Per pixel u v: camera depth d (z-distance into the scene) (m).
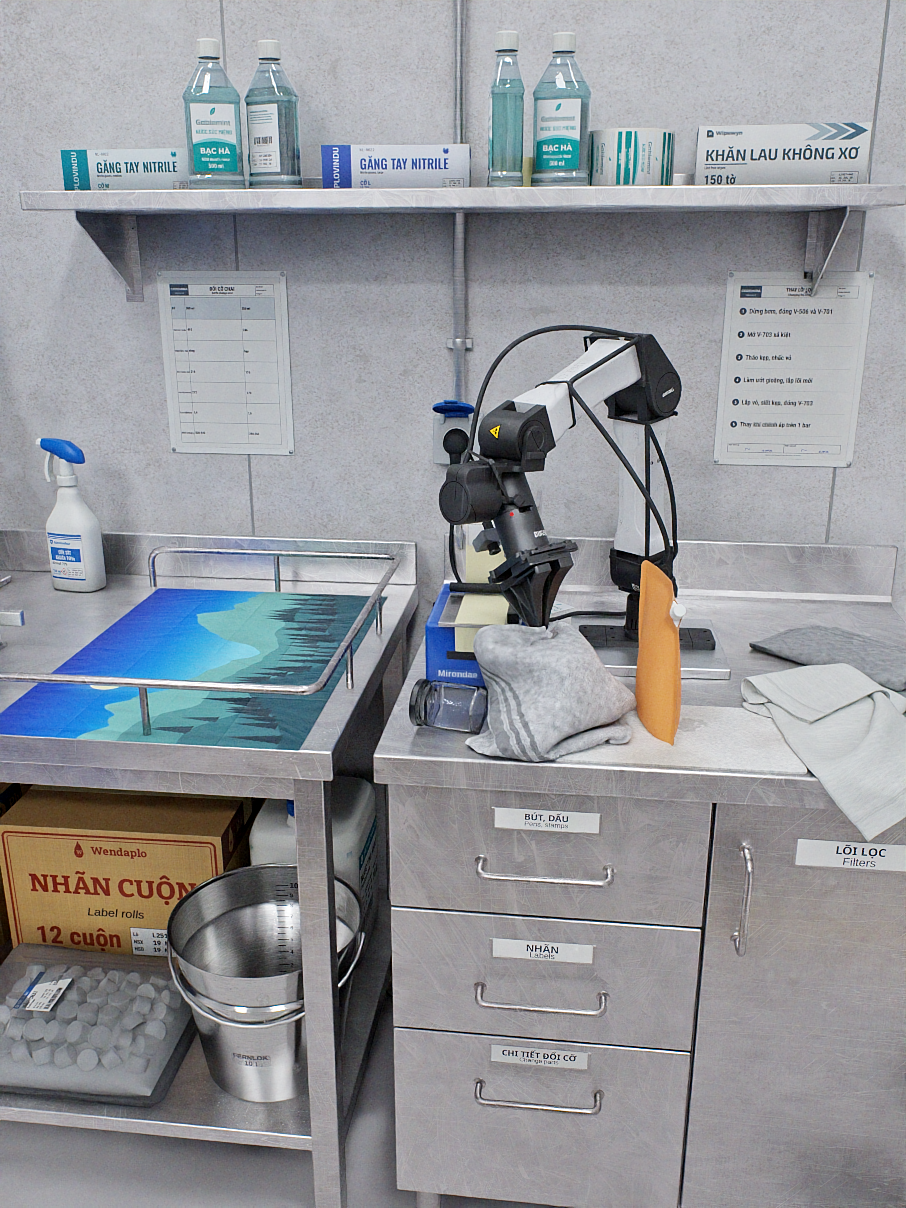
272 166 1.622
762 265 1.759
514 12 1.687
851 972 1.337
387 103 1.752
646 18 1.667
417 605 2.021
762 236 1.745
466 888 1.367
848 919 1.314
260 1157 1.789
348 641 1.446
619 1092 1.438
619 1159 1.473
